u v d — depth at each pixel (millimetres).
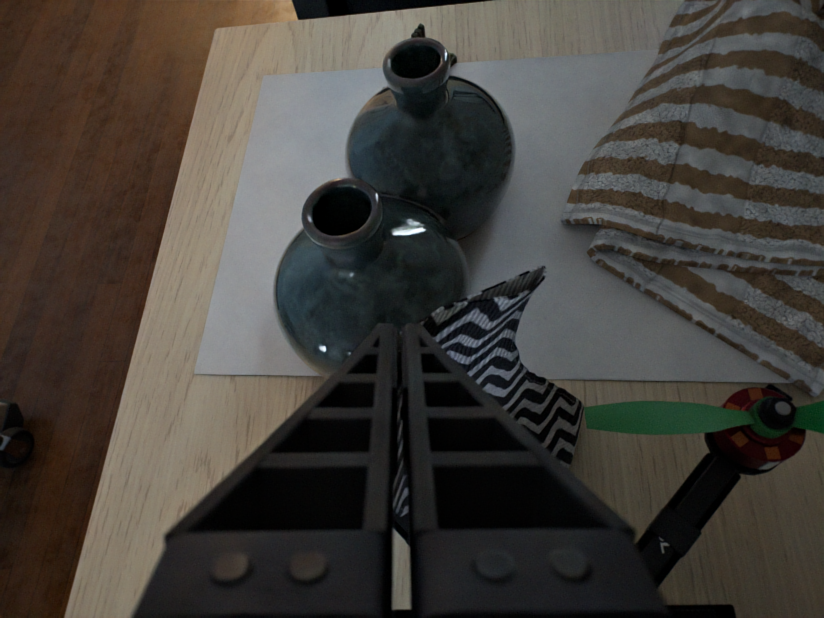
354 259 266
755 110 331
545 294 342
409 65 305
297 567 67
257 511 90
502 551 70
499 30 442
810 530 273
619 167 350
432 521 75
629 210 337
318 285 285
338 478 90
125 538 314
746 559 271
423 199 315
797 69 329
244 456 325
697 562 273
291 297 293
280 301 299
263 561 69
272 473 89
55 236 1431
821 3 379
